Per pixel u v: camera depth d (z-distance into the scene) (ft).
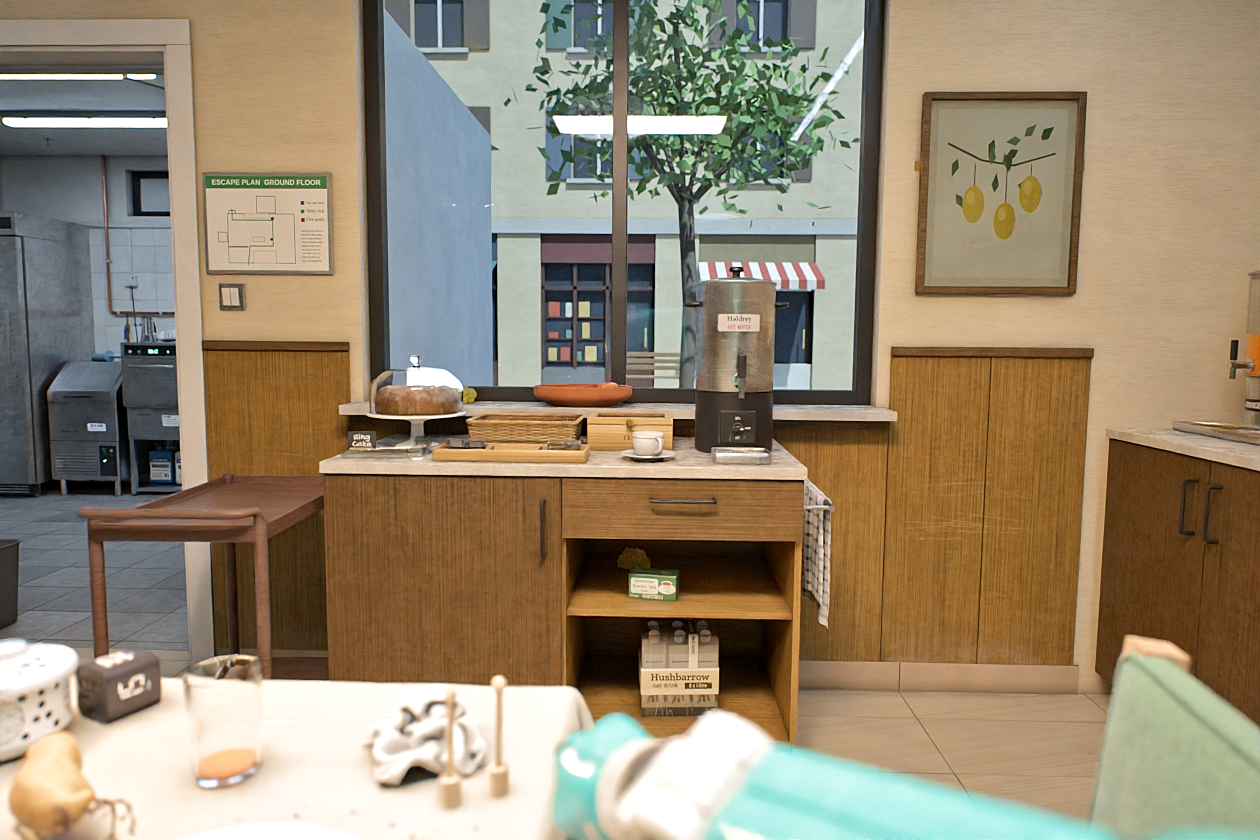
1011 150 8.086
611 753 1.533
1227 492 6.453
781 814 1.051
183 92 8.292
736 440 7.064
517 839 2.172
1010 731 7.755
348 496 6.621
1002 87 8.075
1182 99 8.032
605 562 8.177
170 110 8.313
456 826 2.232
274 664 8.172
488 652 6.702
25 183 19.660
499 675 6.716
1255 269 8.154
